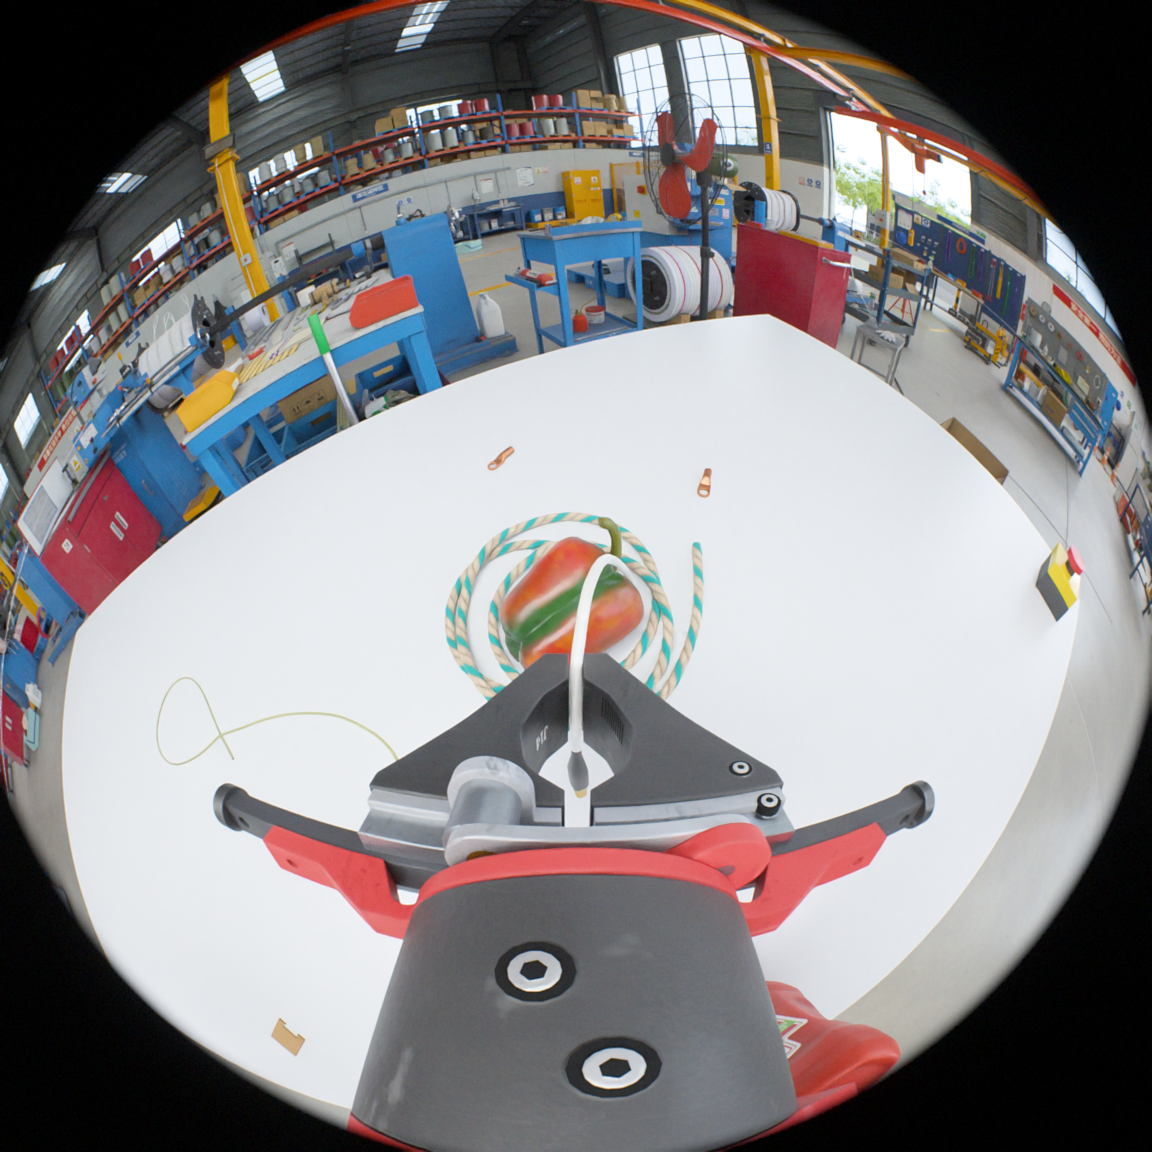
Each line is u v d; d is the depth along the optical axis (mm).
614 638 248
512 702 112
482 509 387
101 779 199
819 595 291
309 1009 107
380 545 375
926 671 232
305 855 54
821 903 154
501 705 110
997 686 199
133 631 352
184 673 304
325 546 386
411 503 406
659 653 276
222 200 1156
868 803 188
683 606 302
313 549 386
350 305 899
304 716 274
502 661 281
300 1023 91
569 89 9489
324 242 5960
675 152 800
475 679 268
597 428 446
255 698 285
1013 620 228
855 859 52
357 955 155
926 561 292
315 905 177
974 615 246
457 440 464
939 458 379
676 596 308
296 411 1423
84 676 305
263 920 158
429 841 61
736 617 291
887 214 3354
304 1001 112
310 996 118
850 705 234
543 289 1491
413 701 278
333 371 727
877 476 365
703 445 413
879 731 216
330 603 340
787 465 384
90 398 882
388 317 743
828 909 149
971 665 221
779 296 1761
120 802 189
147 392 974
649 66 5604
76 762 199
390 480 436
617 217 1396
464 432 473
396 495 418
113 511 1133
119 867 125
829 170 5071
